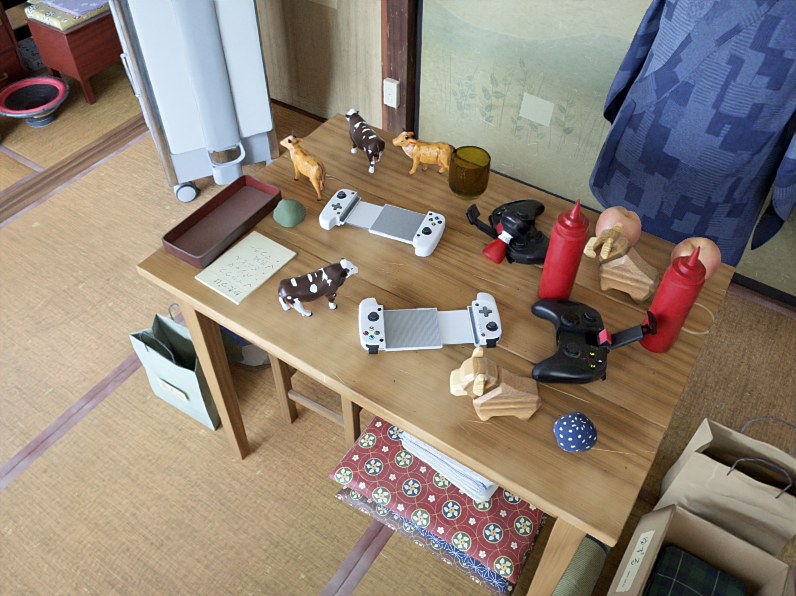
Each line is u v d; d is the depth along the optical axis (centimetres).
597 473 89.6
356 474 147.3
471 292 112.2
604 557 145.2
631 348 104.4
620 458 91.1
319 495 161.2
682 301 94.3
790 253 194.5
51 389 181.1
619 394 98.4
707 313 109.5
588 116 208.3
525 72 211.0
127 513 157.3
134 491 161.2
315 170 123.4
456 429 94.1
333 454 168.8
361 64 242.3
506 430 94.0
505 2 199.6
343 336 105.4
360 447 151.7
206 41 187.6
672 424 175.7
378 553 151.6
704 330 107.0
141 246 220.5
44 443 169.5
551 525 156.5
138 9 174.9
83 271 212.3
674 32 138.9
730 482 134.7
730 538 132.1
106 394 180.1
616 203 168.4
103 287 207.6
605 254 106.7
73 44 259.9
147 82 199.3
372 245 119.9
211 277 113.4
